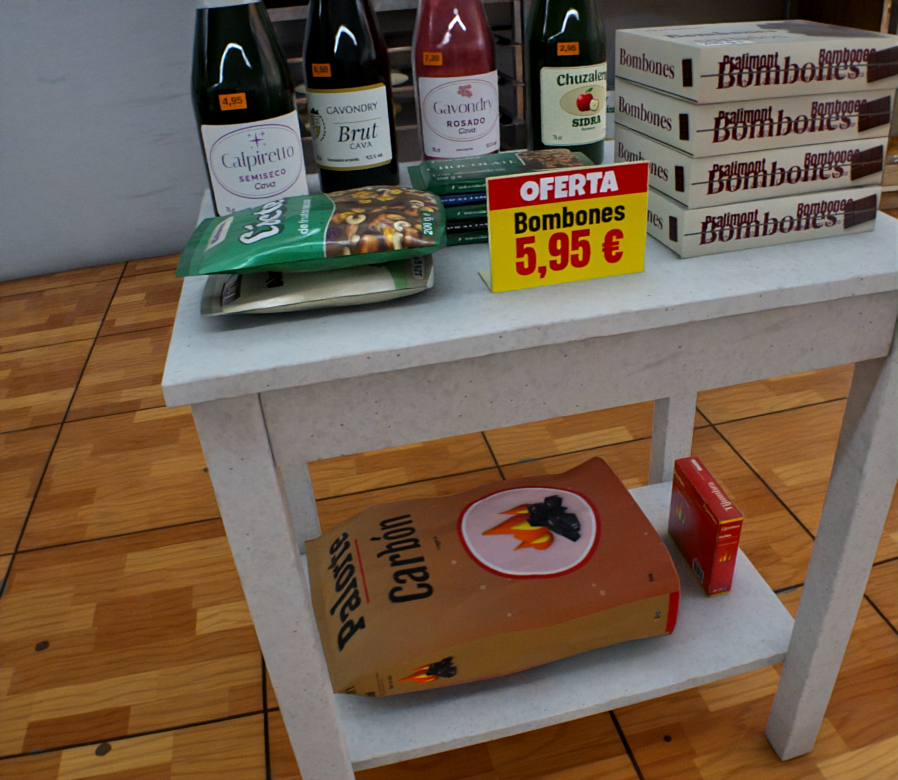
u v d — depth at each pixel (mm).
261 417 525
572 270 579
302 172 682
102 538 1375
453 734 822
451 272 613
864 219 642
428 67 765
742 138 575
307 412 536
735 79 545
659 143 614
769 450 1497
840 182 623
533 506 950
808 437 1526
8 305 2346
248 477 545
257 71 615
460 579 860
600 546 894
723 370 604
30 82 2262
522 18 1940
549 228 558
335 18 716
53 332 2148
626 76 633
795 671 868
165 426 1687
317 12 719
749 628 922
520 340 529
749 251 621
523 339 530
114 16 2236
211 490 1482
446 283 594
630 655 900
